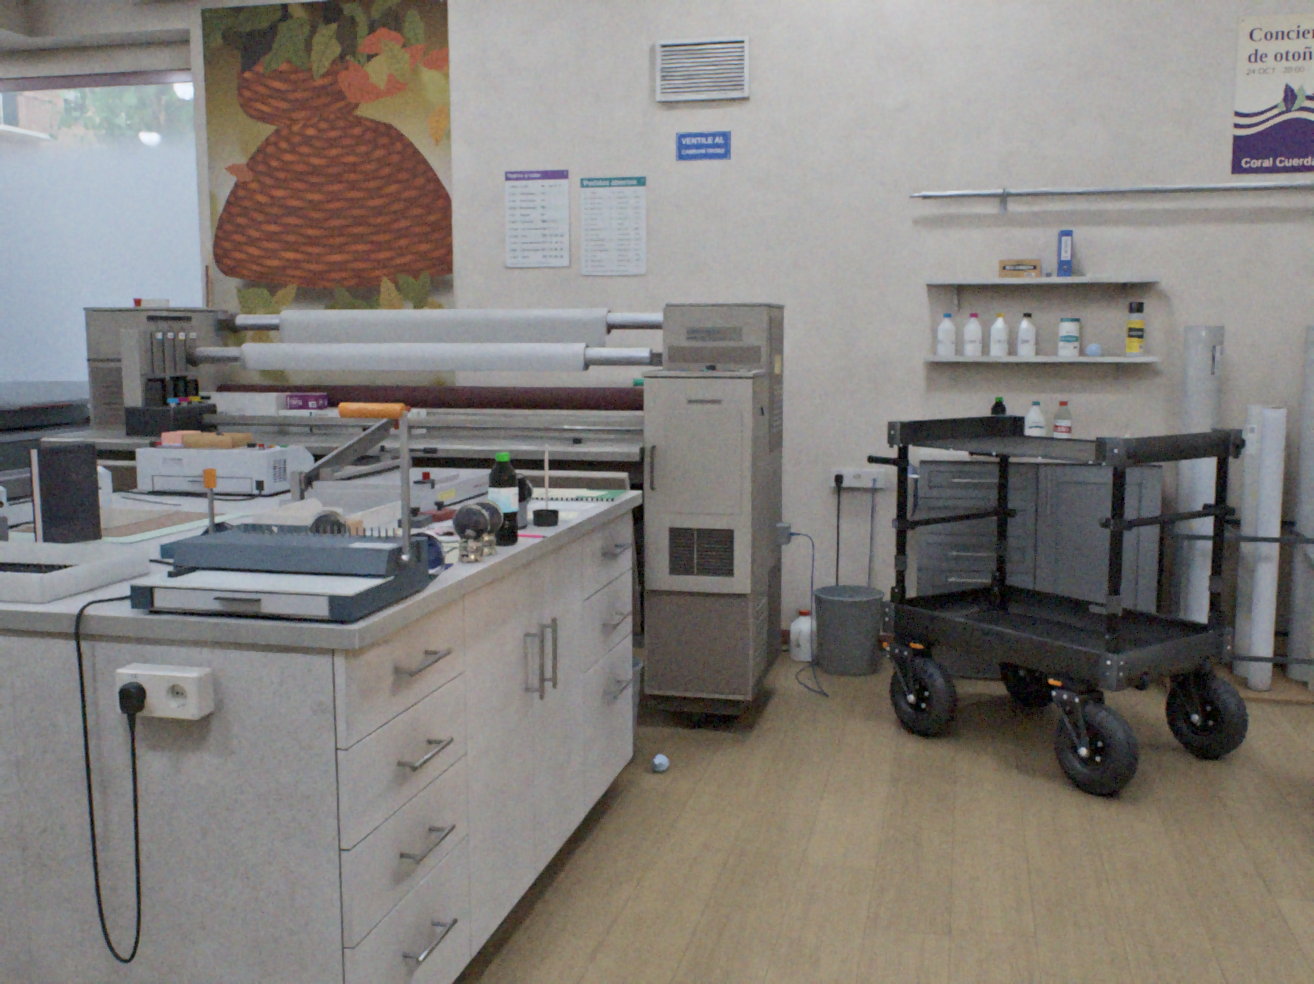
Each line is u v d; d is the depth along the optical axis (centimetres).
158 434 469.7
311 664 206.3
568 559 320.8
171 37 618.4
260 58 591.9
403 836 229.0
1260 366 510.9
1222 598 524.6
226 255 607.7
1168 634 426.7
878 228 538.4
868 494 552.6
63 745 219.1
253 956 215.4
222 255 608.2
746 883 320.9
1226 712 406.0
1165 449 379.0
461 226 580.3
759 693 491.1
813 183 542.4
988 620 465.8
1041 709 469.5
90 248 654.9
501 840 278.7
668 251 560.0
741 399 418.6
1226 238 508.2
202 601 210.5
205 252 611.1
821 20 533.7
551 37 560.6
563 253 570.3
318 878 210.7
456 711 251.7
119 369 503.5
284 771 209.8
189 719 212.8
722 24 543.2
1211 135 505.1
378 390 499.6
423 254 585.1
